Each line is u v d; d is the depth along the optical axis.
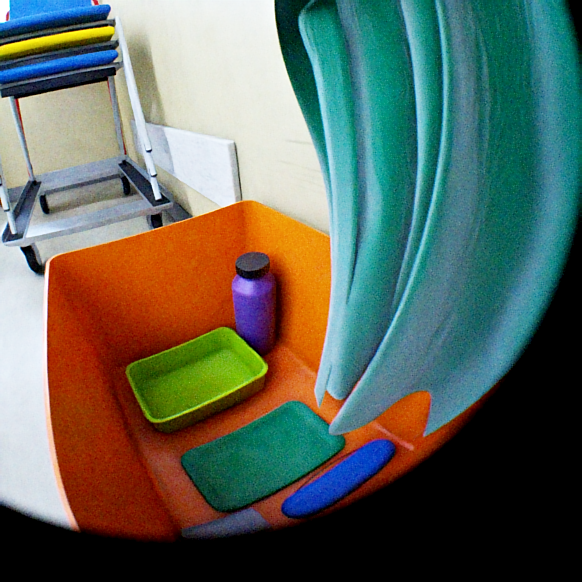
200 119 0.670
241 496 0.129
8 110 1.475
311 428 0.219
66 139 1.603
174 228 0.443
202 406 0.271
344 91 0.188
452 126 0.103
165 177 1.063
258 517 0.073
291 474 0.148
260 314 0.376
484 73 0.105
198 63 0.617
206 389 0.345
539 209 0.066
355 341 0.186
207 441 0.244
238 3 0.433
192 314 0.457
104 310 0.406
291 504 0.085
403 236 0.167
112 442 0.188
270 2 0.365
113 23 0.931
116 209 0.853
